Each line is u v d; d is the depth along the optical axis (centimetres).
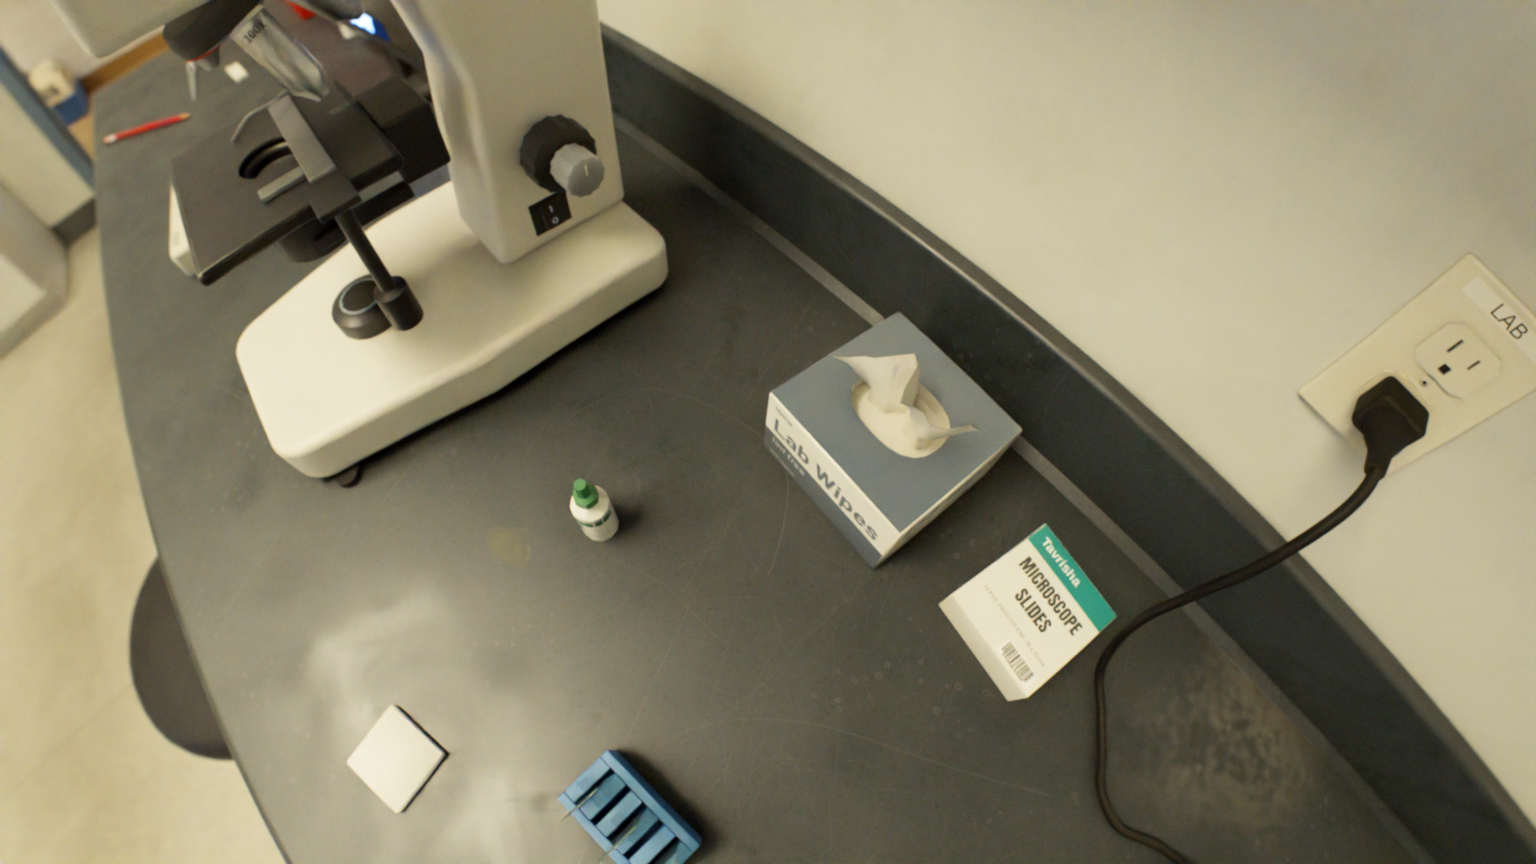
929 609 39.0
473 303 41.7
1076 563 38.1
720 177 53.7
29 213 131.3
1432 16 13.5
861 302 49.7
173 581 35.4
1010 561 37.9
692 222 53.7
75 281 142.8
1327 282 22.8
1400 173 17.6
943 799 33.6
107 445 117.8
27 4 152.6
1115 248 31.3
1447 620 24.9
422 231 45.0
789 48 39.9
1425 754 27.6
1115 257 31.7
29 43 163.6
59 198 139.0
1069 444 41.0
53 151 128.8
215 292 47.8
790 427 37.8
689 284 50.2
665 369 46.2
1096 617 36.4
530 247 43.4
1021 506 42.8
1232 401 30.7
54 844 75.8
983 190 36.0
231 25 19.6
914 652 37.7
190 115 61.9
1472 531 21.8
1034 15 26.0
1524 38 11.4
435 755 32.1
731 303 49.5
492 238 41.1
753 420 44.6
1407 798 30.2
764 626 37.9
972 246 39.7
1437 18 13.4
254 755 31.0
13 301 118.2
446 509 39.9
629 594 38.3
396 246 44.1
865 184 43.0
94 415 121.3
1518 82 12.3
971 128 33.6
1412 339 20.3
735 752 34.3
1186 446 34.4
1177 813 33.2
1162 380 34.0
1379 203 19.0
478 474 41.2
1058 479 43.6
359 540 38.3
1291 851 31.7
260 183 26.6
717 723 35.0
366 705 33.5
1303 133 20.0
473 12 27.4
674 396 45.1
